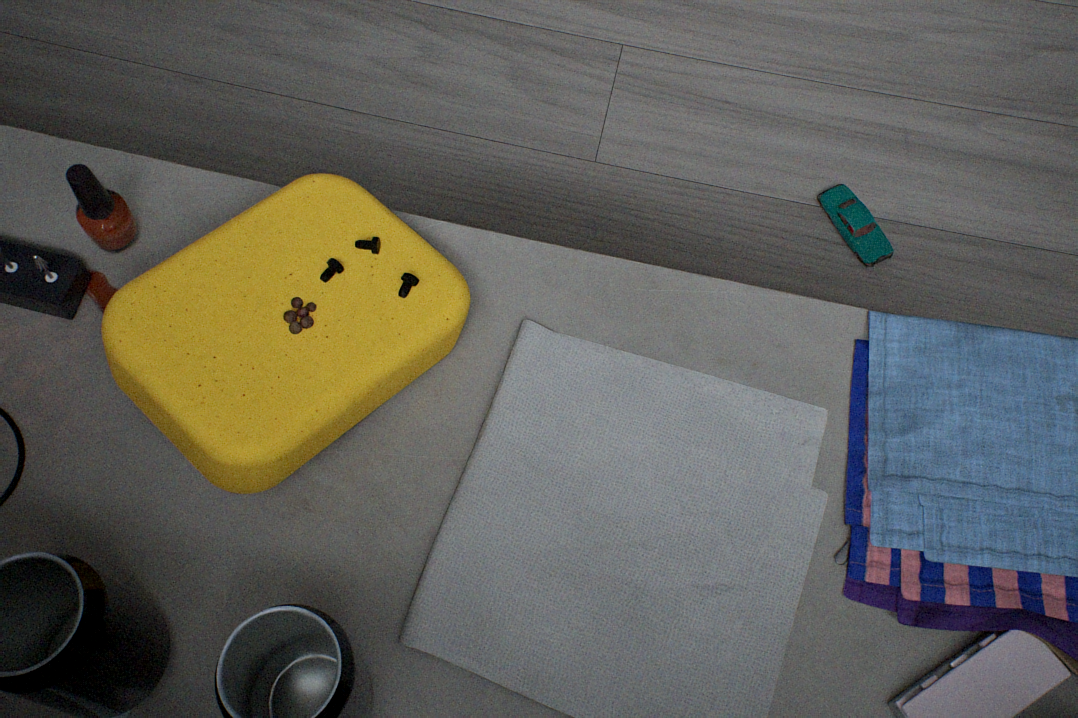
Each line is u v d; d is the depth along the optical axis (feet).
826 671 2.348
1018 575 2.386
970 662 2.297
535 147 5.602
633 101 5.705
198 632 2.345
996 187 5.579
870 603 2.389
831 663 2.354
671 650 2.339
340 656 1.954
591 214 5.483
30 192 2.676
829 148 5.636
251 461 2.183
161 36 5.759
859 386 2.553
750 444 2.499
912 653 2.366
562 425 2.498
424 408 2.519
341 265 2.389
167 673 2.317
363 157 5.558
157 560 2.393
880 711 2.325
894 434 2.484
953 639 2.378
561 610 2.361
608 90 5.723
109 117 5.594
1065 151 5.653
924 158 5.627
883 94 5.747
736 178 5.568
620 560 2.399
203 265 2.355
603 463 2.471
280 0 5.853
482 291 2.620
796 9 5.910
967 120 5.704
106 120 5.588
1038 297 5.384
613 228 5.460
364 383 2.304
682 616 2.363
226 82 5.680
